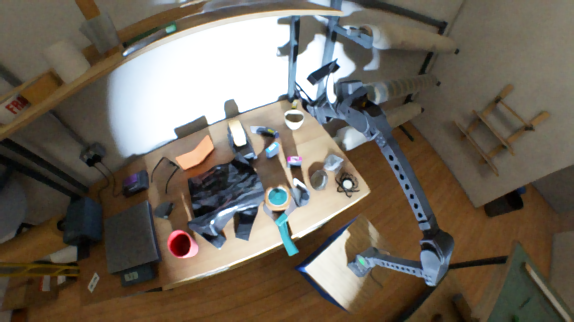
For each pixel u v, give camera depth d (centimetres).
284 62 89.6
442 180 179.1
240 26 63.0
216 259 61.1
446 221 148.9
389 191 173.4
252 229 68.4
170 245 55.0
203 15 41.5
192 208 70.8
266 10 39.0
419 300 93.9
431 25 100.2
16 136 31.4
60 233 50.5
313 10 41.5
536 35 49.9
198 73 72.2
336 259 78.6
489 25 75.8
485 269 108.2
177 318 102.0
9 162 31.3
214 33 60.4
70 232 45.3
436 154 202.3
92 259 51.2
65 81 25.1
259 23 65.4
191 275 56.4
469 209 153.3
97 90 47.1
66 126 45.7
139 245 55.7
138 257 52.8
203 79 76.0
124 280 47.2
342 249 81.3
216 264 60.0
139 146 82.6
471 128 137.0
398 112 155.5
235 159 81.8
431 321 80.0
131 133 73.7
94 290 43.4
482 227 137.1
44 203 57.6
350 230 86.5
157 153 87.6
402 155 37.4
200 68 70.7
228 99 92.9
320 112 52.9
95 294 42.6
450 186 173.8
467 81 122.2
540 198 148.2
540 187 151.5
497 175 110.1
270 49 79.5
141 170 81.4
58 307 77.4
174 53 58.3
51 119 39.0
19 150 31.8
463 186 168.4
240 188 77.2
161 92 68.7
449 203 160.9
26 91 18.6
